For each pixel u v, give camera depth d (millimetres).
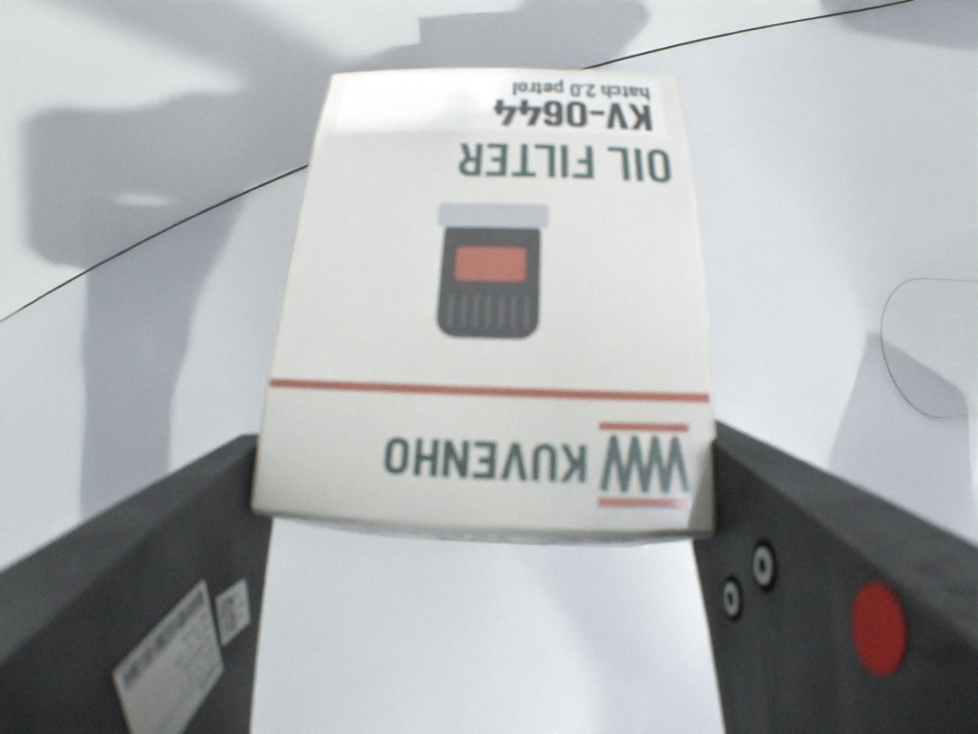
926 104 353
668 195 122
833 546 64
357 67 277
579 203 122
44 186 243
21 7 160
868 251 325
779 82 352
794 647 71
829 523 66
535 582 285
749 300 317
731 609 93
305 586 284
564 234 120
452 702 271
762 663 80
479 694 272
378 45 268
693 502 103
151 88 227
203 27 211
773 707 75
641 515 103
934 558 53
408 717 269
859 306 316
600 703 270
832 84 354
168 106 242
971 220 332
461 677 274
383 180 127
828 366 308
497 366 112
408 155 129
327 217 125
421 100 134
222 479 97
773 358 309
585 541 130
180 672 73
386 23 256
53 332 314
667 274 116
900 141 344
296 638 278
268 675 273
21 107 195
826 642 63
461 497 105
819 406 303
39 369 308
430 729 268
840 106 349
